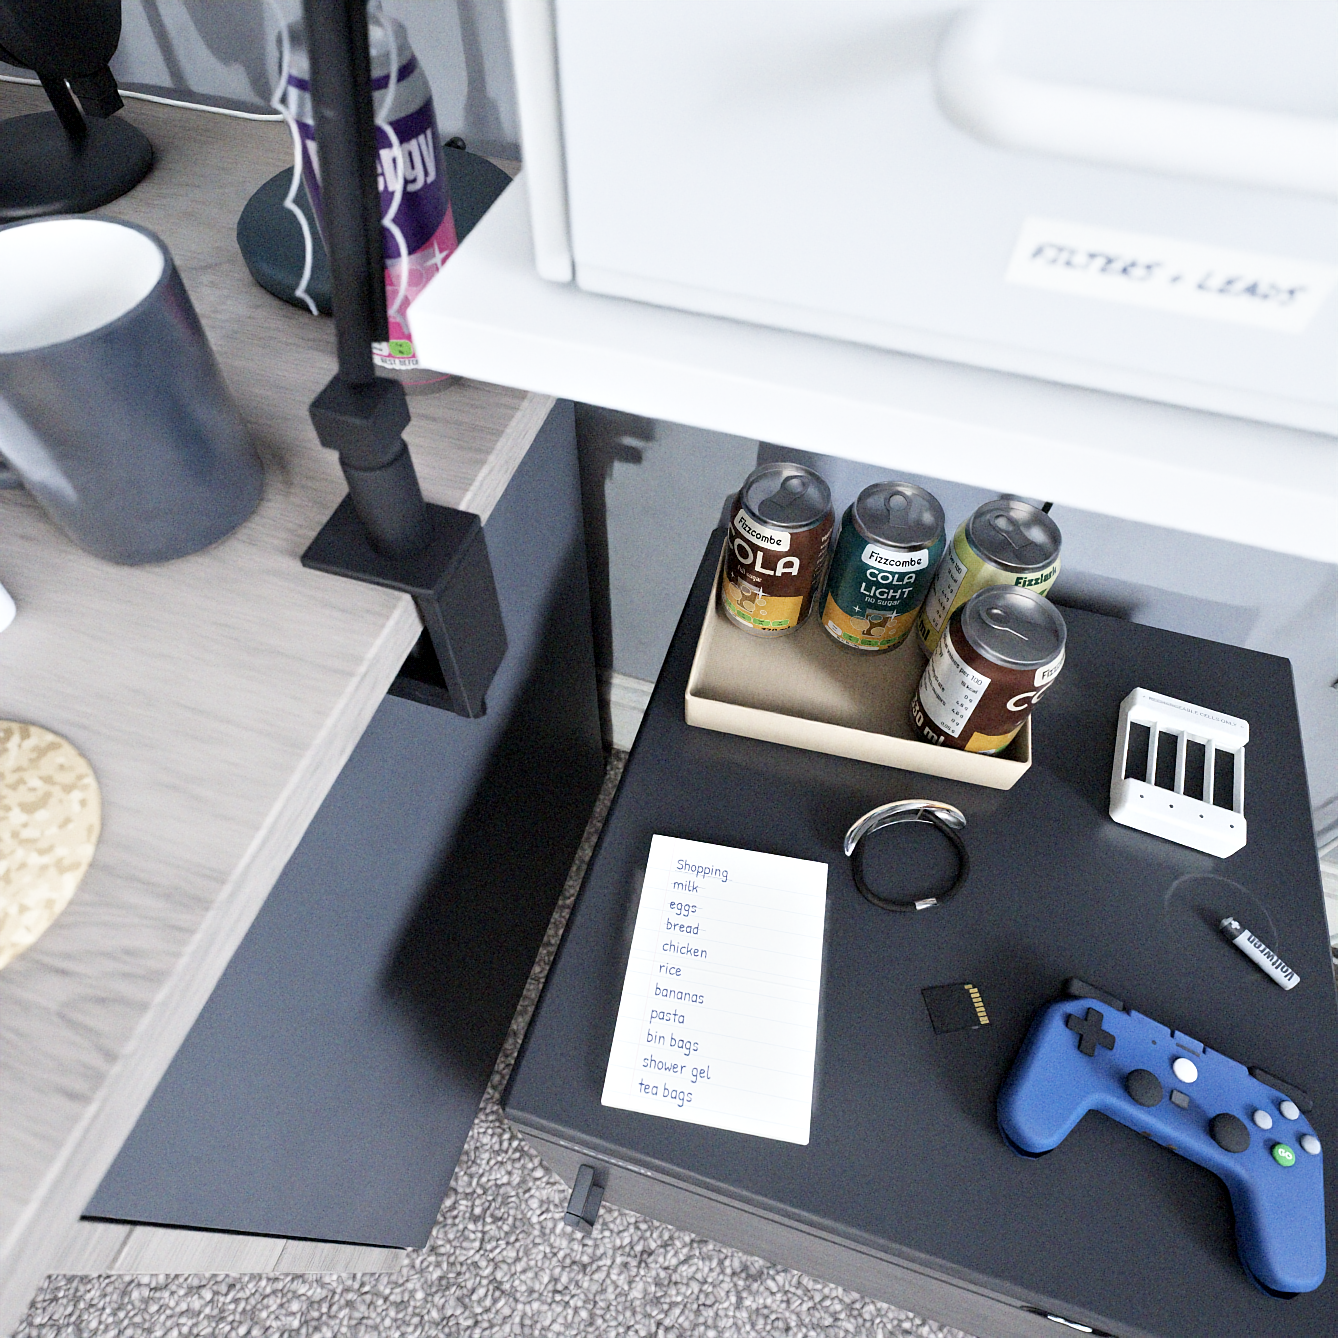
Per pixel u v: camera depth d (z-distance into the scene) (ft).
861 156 0.581
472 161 1.585
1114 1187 1.411
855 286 0.653
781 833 1.754
